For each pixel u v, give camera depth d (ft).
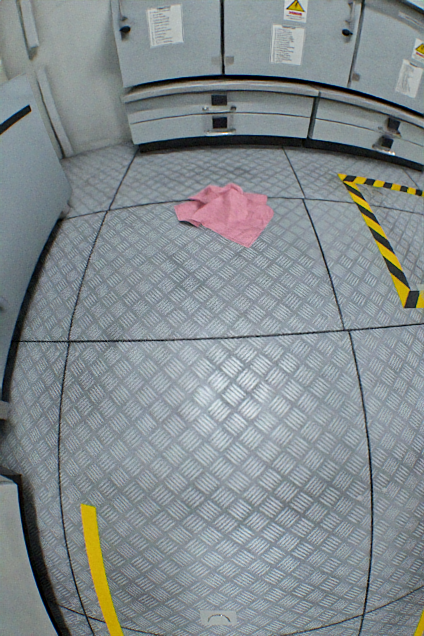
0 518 0.691
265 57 1.982
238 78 2.394
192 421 1.579
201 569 1.051
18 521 0.832
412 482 1.279
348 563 1.014
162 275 2.124
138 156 3.214
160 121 2.647
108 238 2.358
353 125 2.709
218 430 1.553
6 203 1.451
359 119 2.571
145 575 0.986
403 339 1.844
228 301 2.005
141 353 1.798
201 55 1.934
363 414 1.576
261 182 2.782
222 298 2.018
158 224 2.429
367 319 1.934
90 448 1.443
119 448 1.464
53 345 1.805
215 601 0.896
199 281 2.094
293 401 1.643
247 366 1.763
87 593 0.786
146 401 1.633
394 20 1.015
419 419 1.517
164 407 1.618
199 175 2.859
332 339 1.855
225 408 1.624
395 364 1.744
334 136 2.899
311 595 0.891
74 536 1.073
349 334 1.896
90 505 1.231
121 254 2.248
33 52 1.366
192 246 2.277
